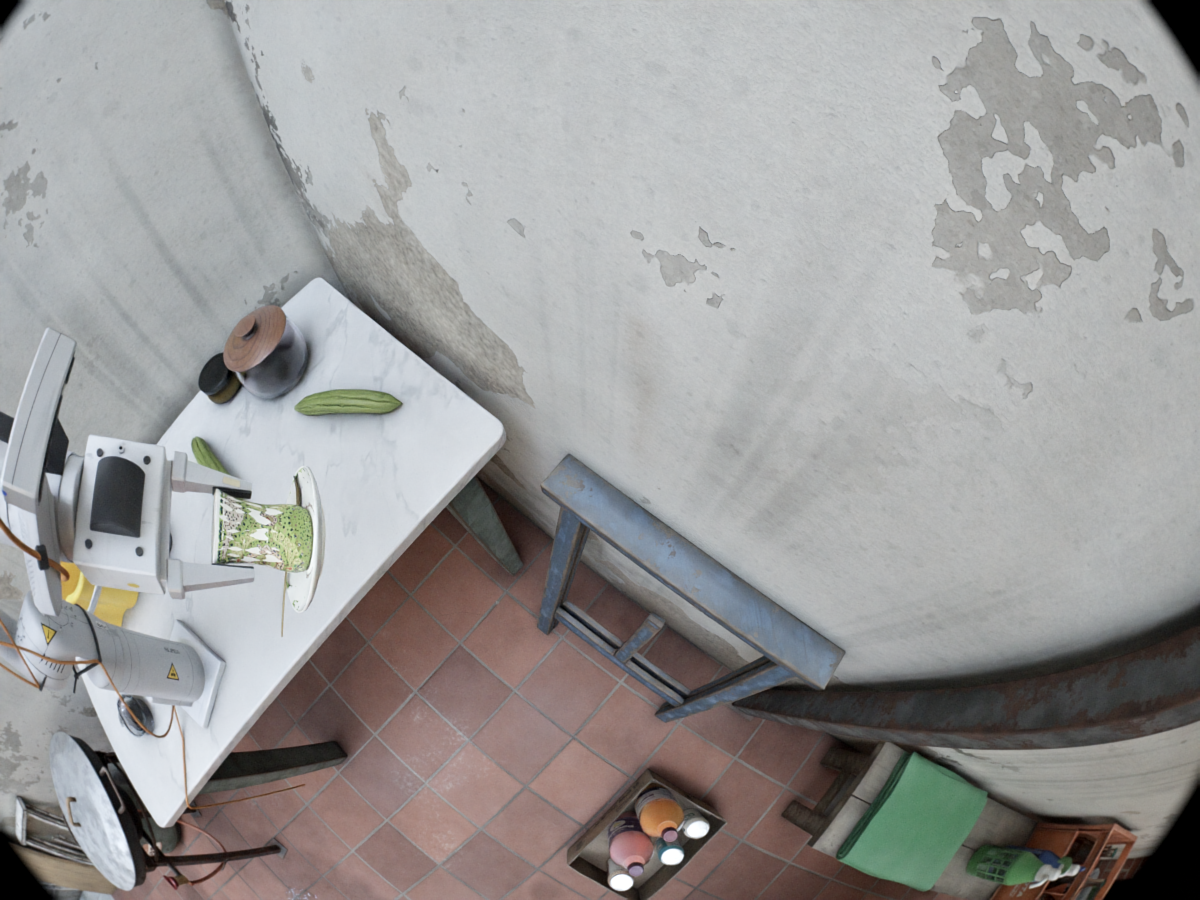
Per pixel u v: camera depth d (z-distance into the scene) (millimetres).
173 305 594
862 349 238
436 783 1019
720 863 885
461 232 440
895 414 250
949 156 127
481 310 545
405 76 298
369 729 1084
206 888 628
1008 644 284
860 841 541
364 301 888
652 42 177
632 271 328
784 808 955
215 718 447
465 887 851
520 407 704
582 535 787
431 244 502
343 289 941
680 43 169
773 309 266
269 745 1017
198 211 542
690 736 1088
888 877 473
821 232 205
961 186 132
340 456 645
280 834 860
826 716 616
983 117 102
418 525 603
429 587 1291
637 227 291
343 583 560
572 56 210
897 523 313
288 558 277
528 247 388
